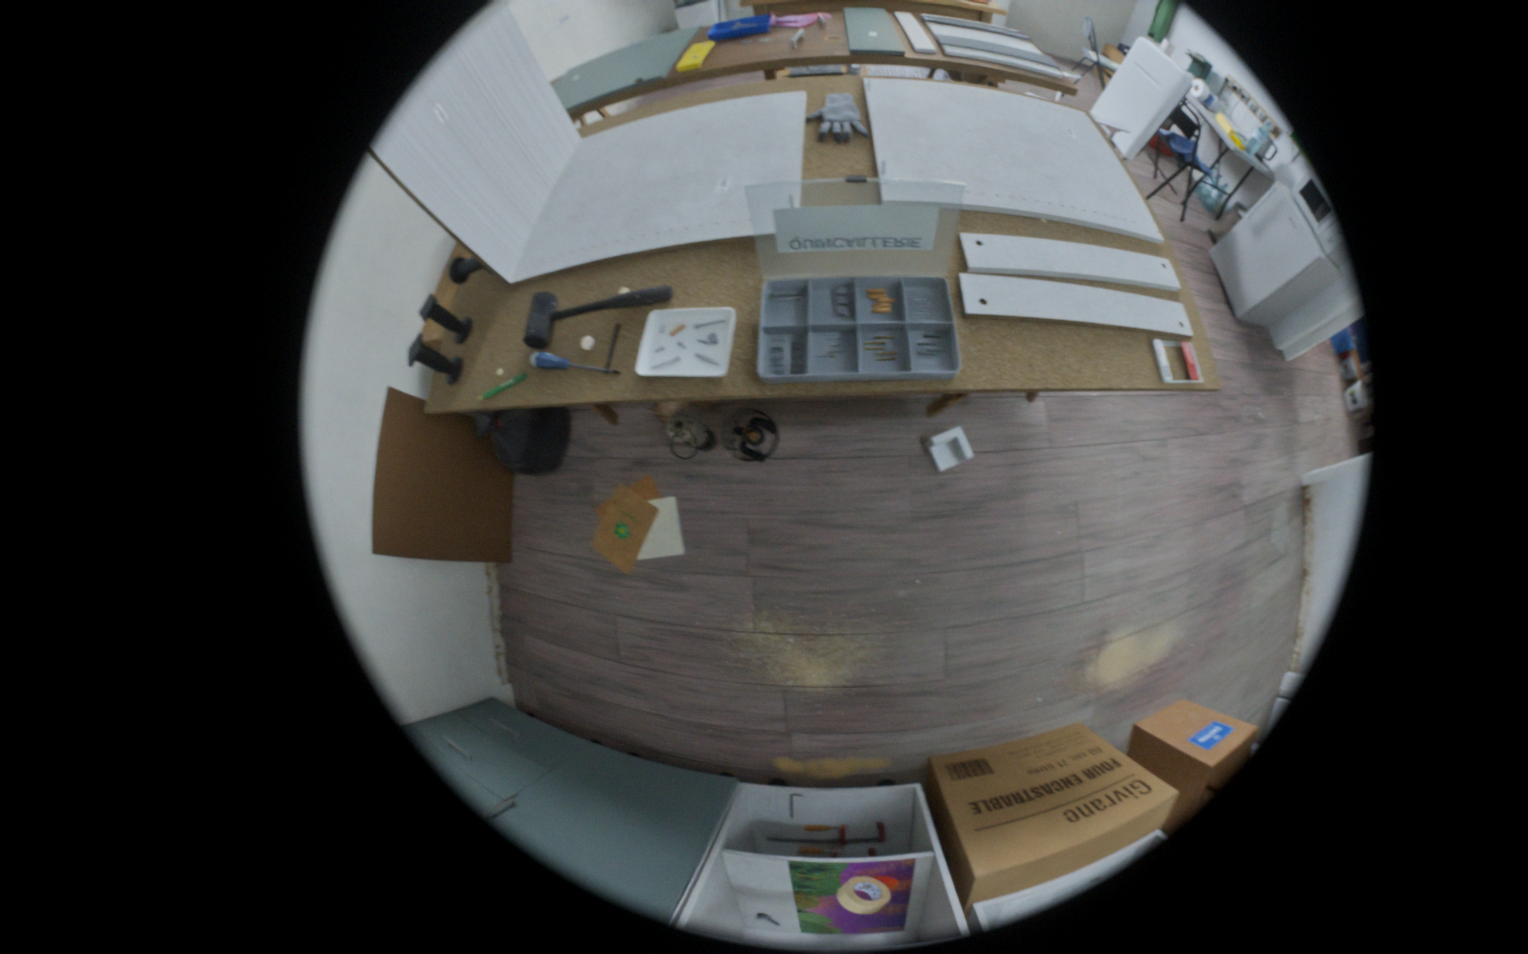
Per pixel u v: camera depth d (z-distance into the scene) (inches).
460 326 24.81
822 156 28.83
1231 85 37.01
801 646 45.30
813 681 43.85
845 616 46.33
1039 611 45.18
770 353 23.66
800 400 54.28
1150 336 23.69
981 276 24.24
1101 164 28.39
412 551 28.73
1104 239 26.24
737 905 16.85
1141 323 23.22
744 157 28.26
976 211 26.78
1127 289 24.85
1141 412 52.31
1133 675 40.44
